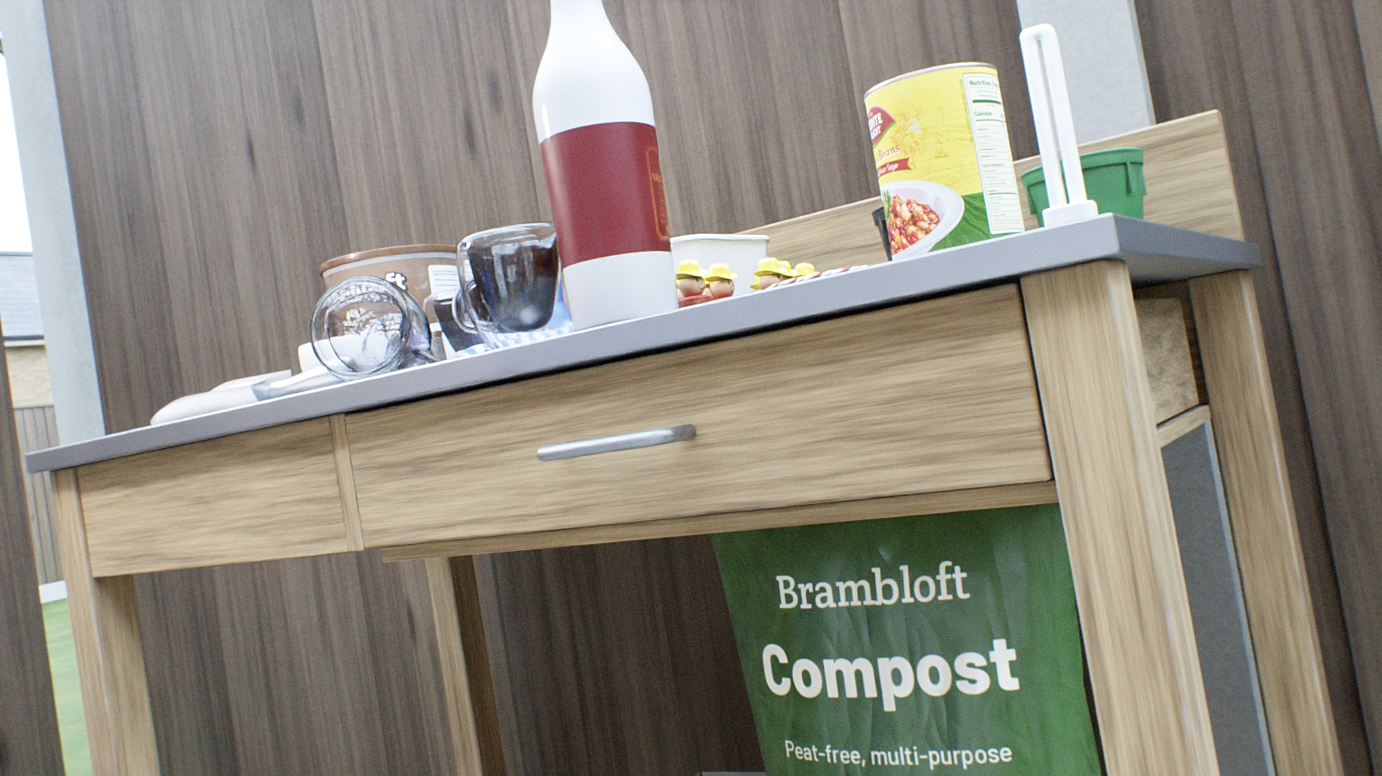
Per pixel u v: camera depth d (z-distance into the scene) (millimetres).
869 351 647
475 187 1609
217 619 2001
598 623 1534
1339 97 1031
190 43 1944
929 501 652
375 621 1765
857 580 903
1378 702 1035
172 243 1997
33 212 2178
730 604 992
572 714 1557
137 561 1065
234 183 1895
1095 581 584
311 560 1852
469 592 1512
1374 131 1020
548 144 775
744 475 697
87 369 2138
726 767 1433
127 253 2084
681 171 1414
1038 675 843
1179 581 592
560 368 781
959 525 879
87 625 1112
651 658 1488
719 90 1374
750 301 668
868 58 1270
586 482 765
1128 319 590
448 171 1628
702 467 713
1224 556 1067
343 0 1734
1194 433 1076
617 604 1507
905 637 881
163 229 2005
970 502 639
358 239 1738
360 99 1727
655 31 1422
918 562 886
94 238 2140
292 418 902
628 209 761
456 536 834
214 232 1936
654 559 1466
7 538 2015
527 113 1540
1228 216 989
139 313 2076
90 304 2151
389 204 1692
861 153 1289
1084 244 563
